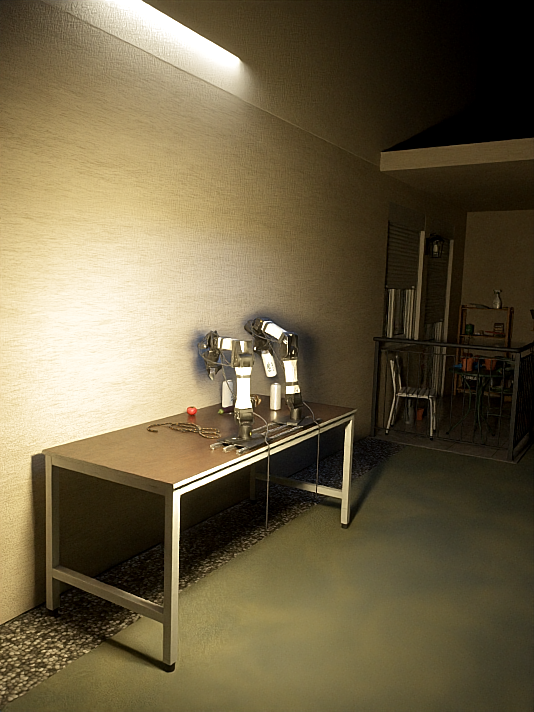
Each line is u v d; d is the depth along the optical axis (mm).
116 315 3040
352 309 5521
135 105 3026
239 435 2806
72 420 2861
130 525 3265
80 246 2810
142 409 3263
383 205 5933
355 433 5843
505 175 5807
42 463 2737
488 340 8633
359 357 5761
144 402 3271
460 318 8520
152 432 3001
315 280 4848
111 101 2893
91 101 2792
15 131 2478
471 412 7456
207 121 3516
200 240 3557
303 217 4589
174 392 3478
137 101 3036
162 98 3185
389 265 6388
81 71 2731
